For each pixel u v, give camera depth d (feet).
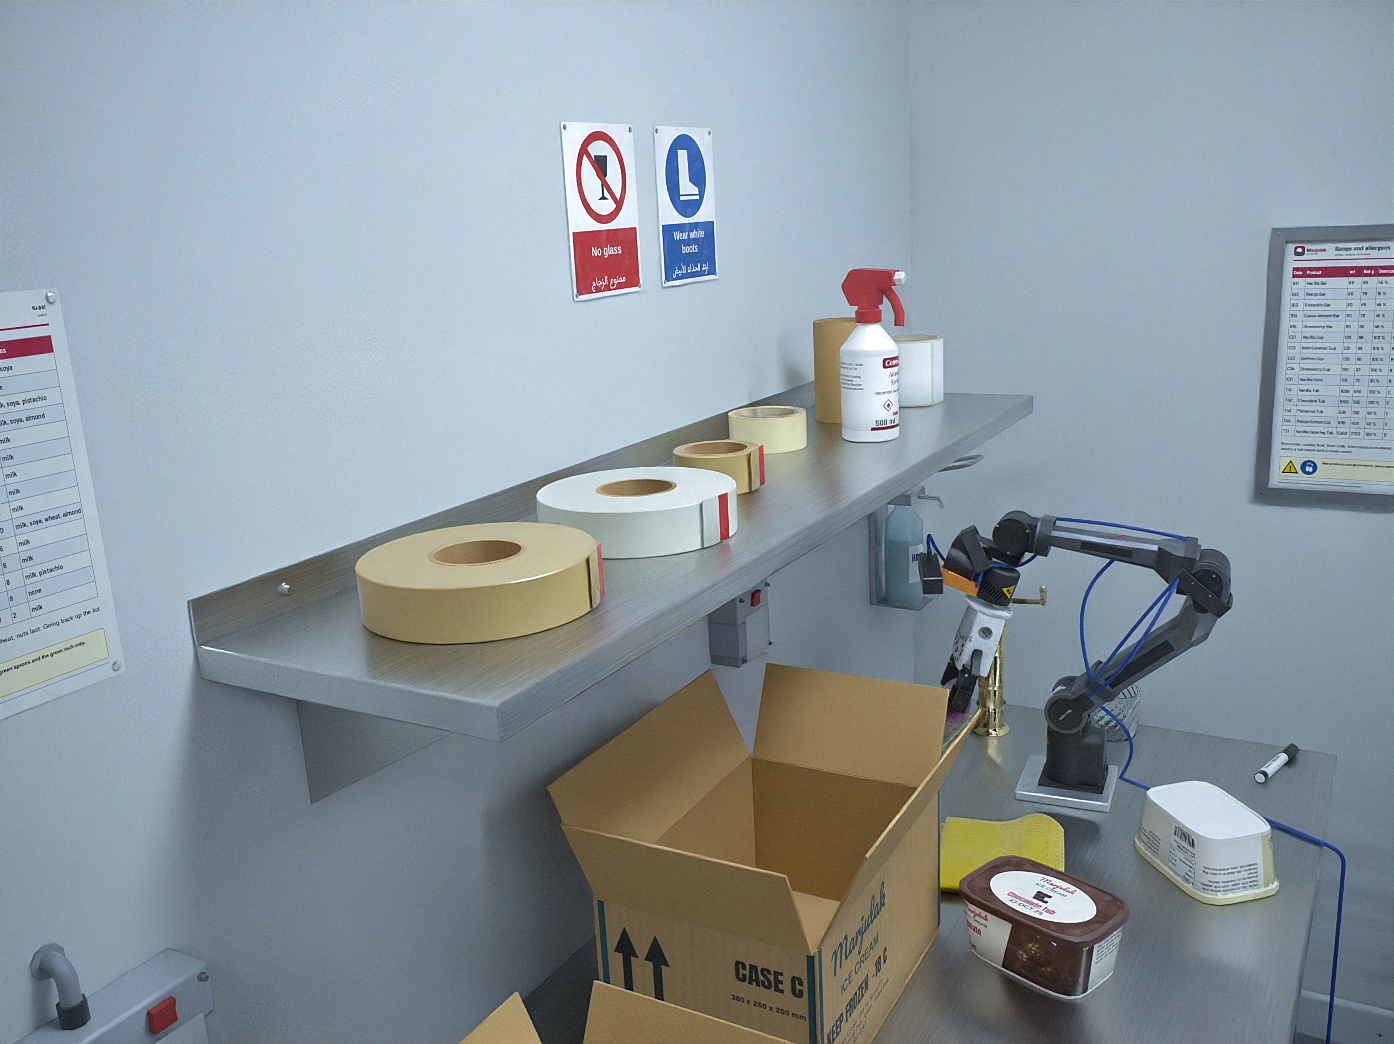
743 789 5.345
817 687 5.303
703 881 3.940
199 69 3.249
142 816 3.286
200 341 3.321
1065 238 7.344
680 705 5.108
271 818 3.671
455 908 4.448
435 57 4.005
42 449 2.959
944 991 4.751
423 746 3.484
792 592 6.717
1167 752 6.622
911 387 6.483
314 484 3.709
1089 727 6.179
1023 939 4.721
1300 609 7.193
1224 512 7.272
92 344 3.051
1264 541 7.201
